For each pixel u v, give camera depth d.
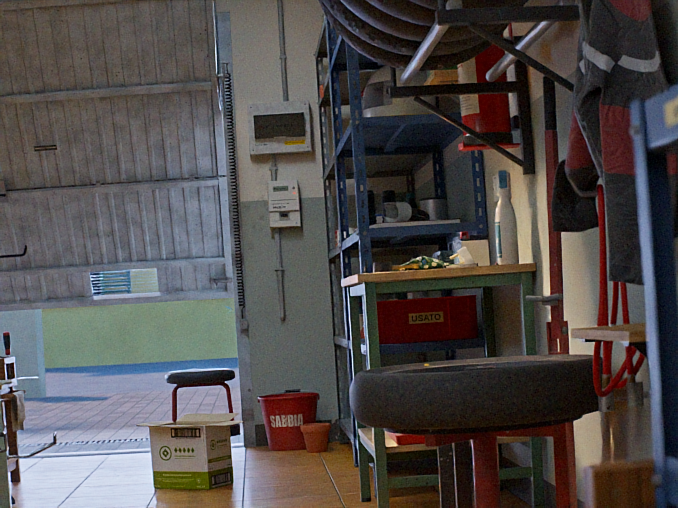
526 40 3.393
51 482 5.728
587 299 3.447
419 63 3.607
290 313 6.895
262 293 6.891
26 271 7.784
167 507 4.818
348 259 5.794
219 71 6.990
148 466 6.200
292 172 6.927
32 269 7.789
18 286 7.899
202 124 7.247
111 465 6.315
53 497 5.223
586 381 2.984
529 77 3.974
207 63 6.980
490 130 4.103
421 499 4.651
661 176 1.256
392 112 5.166
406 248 6.830
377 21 3.409
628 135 2.625
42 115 7.111
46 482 5.734
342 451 6.387
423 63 3.830
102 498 5.140
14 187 7.412
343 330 6.906
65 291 7.956
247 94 6.931
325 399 6.885
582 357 3.251
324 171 6.829
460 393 2.908
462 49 3.652
